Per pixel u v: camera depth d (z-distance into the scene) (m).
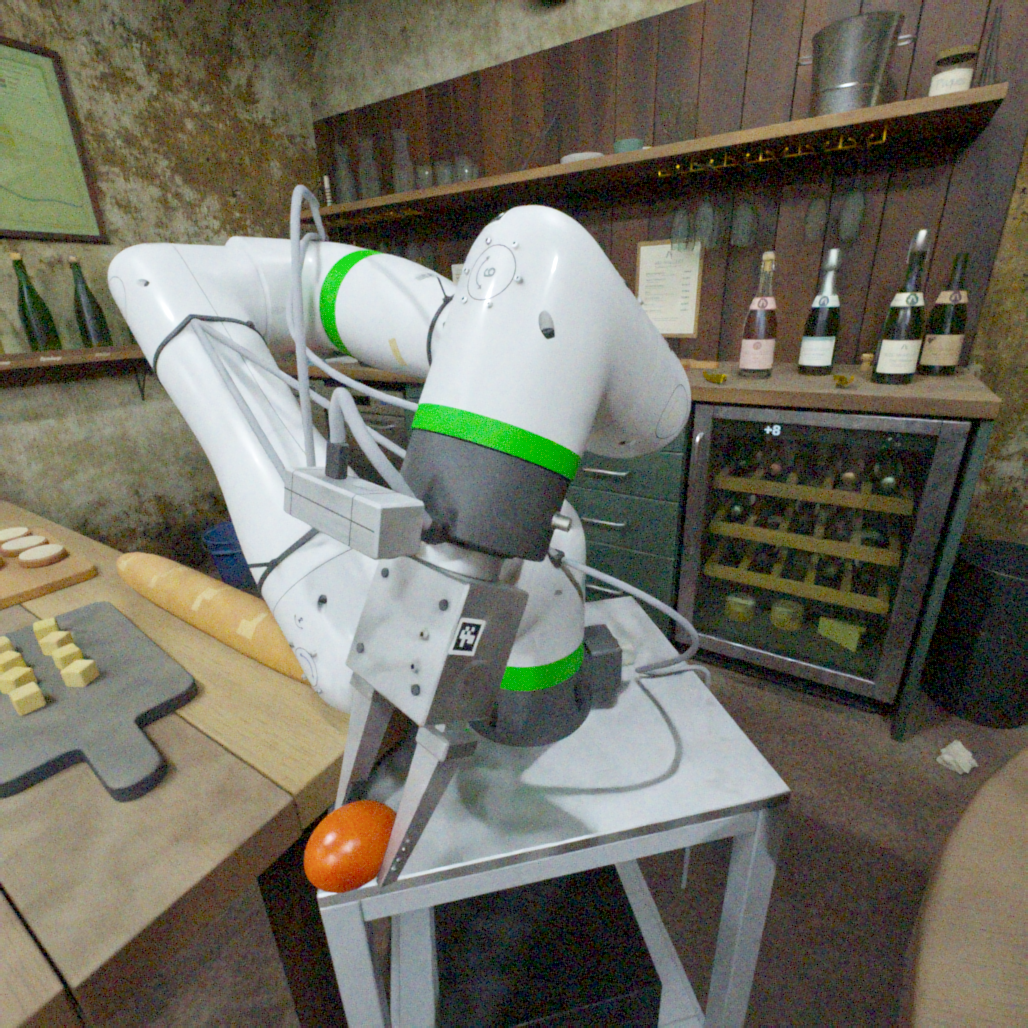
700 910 1.064
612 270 0.301
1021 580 1.324
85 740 0.491
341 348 0.620
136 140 2.005
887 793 1.297
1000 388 1.556
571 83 1.894
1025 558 1.509
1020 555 1.516
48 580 0.794
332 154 2.552
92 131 1.892
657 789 0.514
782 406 1.394
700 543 1.590
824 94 1.379
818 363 1.485
